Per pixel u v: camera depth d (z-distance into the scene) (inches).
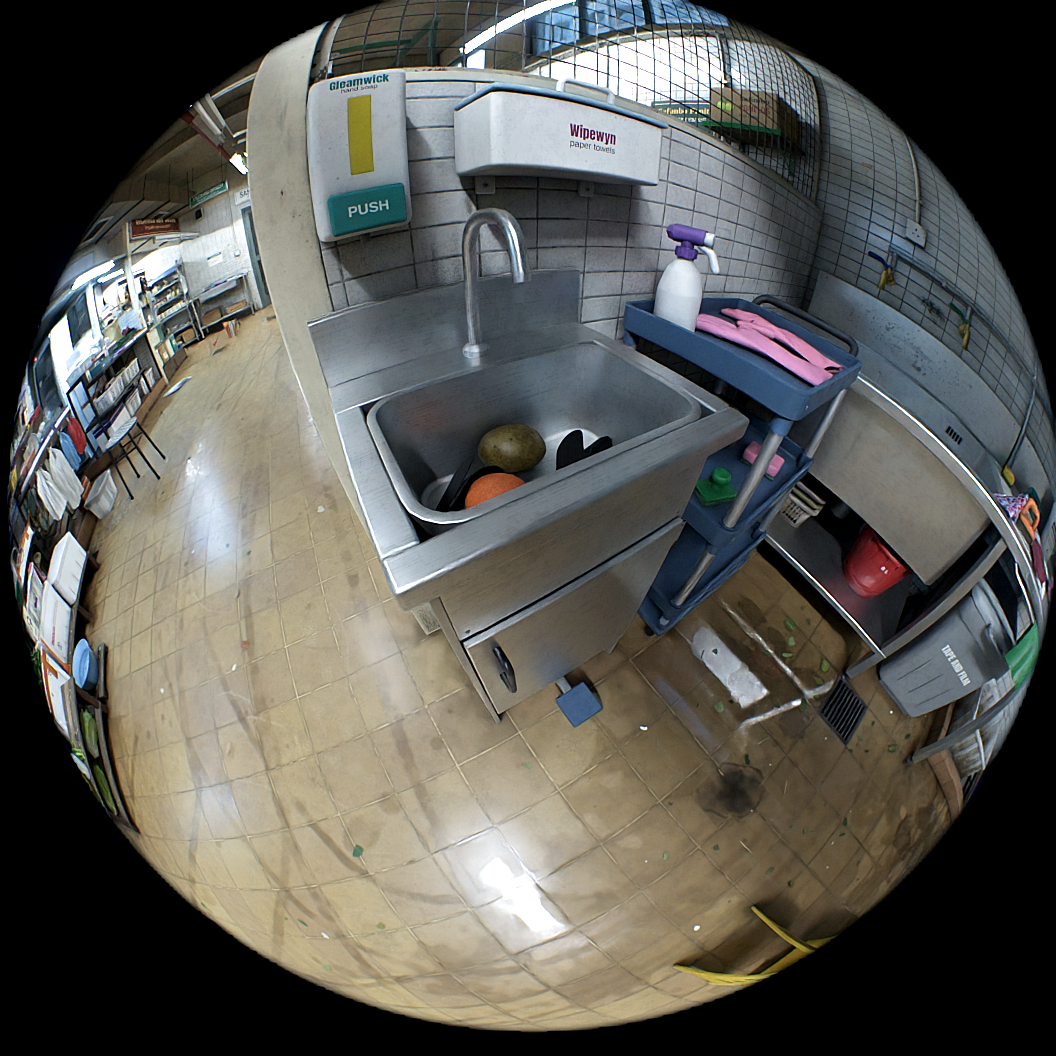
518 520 10.81
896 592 33.81
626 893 20.82
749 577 47.52
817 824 21.59
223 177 102.95
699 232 16.75
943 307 19.39
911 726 25.84
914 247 18.66
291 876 17.95
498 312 19.91
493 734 34.05
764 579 47.14
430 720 34.76
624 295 24.61
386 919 17.00
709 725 33.67
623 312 25.75
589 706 31.49
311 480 61.46
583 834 26.23
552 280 20.17
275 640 39.47
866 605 33.23
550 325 22.52
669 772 30.39
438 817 27.15
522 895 21.21
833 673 35.56
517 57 45.00
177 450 71.82
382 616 43.49
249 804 23.26
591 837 25.95
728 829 24.52
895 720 27.73
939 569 21.05
